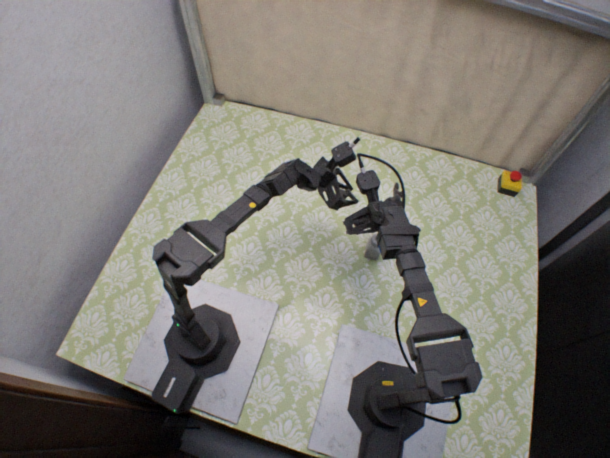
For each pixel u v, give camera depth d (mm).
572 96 979
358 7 980
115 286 1091
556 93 998
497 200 1248
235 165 1310
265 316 1037
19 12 677
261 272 1116
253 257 1140
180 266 629
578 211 1364
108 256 1278
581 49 859
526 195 1260
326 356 1000
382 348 996
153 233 1178
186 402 916
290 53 1195
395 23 987
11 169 794
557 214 1525
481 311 1059
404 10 946
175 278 632
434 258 1141
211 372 955
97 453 825
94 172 1085
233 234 1178
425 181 1282
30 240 912
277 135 1379
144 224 1194
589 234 1316
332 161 828
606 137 1147
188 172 1295
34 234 920
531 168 1274
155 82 1242
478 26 914
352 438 889
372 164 1316
